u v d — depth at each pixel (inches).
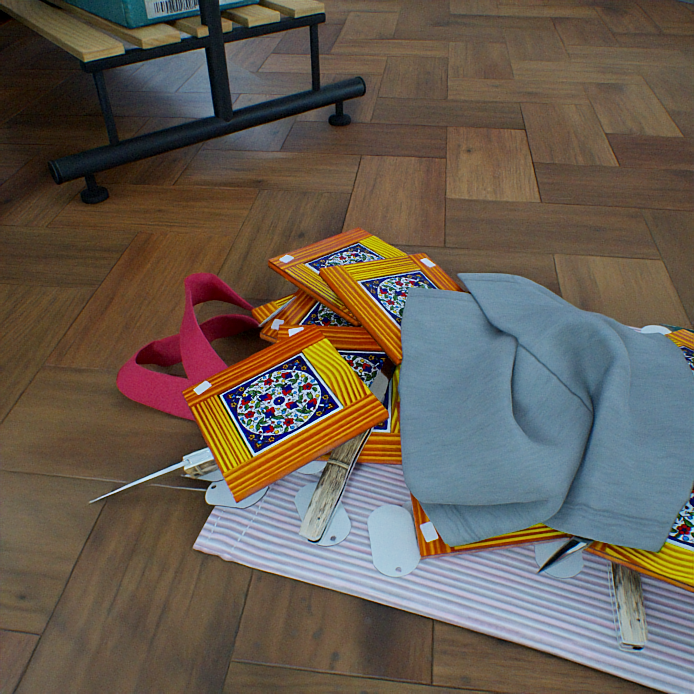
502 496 15.00
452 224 28.96
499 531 15.22
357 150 35.20
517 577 15.28
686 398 16.86
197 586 15.73
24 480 18.25
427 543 15.65
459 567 15.52
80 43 28.40
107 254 27.42
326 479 16.58
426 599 14.99
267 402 17.63
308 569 15.83
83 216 30.00
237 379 18.50
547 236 28.09
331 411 16.94
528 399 16.60
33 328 23.60
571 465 15.33
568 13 58.20
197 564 16.19
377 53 48.92
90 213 30.21
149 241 28.17
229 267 26.50
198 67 46.93
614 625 14.36
